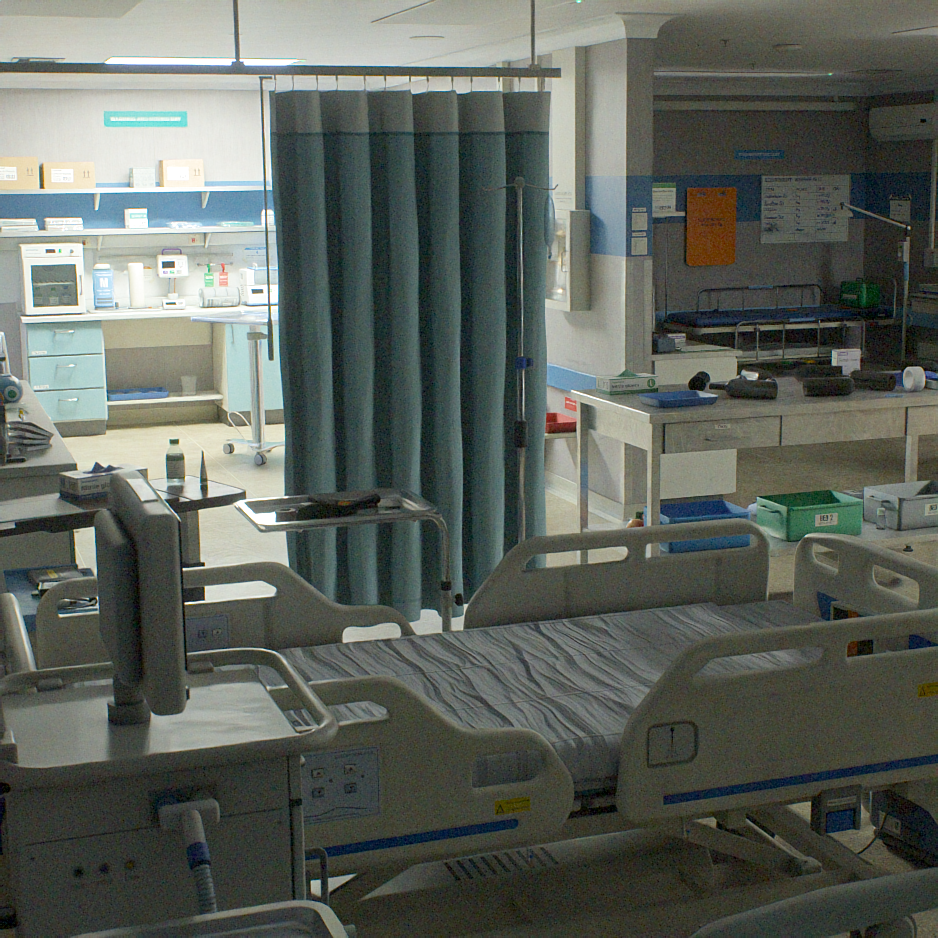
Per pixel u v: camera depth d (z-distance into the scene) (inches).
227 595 276.17
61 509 183.05
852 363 285.95
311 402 206.16
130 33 336.00
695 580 166.80
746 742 127.35
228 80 467.69
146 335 471.57
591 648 150.64
